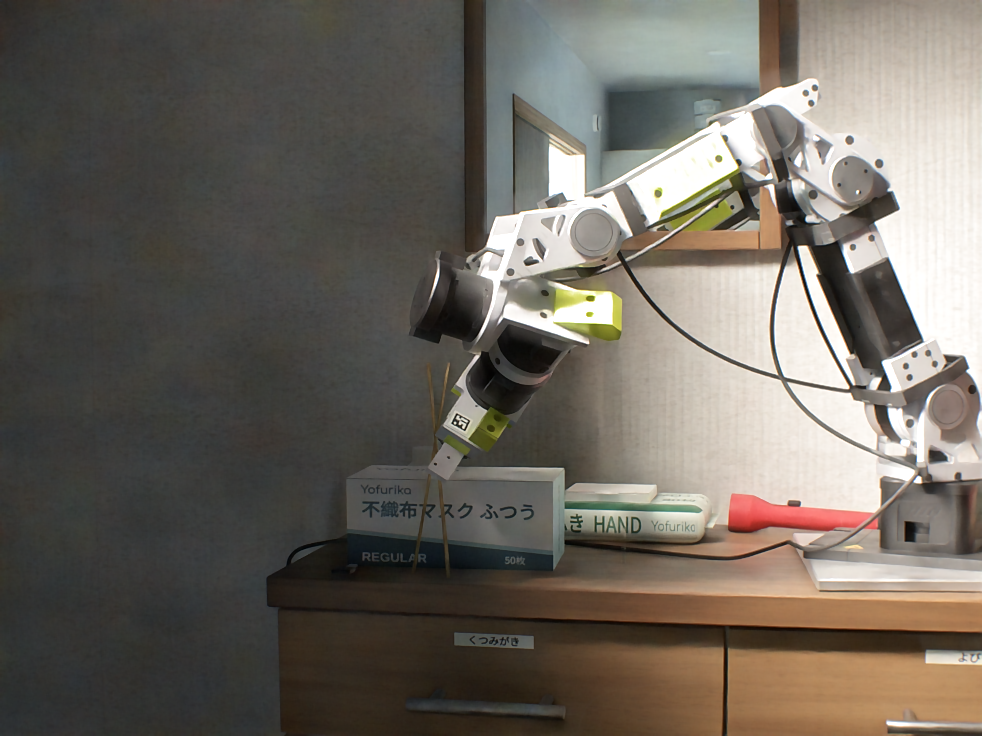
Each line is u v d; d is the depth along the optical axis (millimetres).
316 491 1641
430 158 1592
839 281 1243
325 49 1610
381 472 1348
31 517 1718
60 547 1713
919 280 1492
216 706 1682
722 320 1537
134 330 1676
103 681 1711
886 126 1490
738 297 1532
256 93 1630
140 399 1680
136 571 1694
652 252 1548
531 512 1285
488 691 1240
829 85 1500
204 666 1683
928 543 1245
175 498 1678
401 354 1612
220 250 1649
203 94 1643
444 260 1137
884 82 1488
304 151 1622
